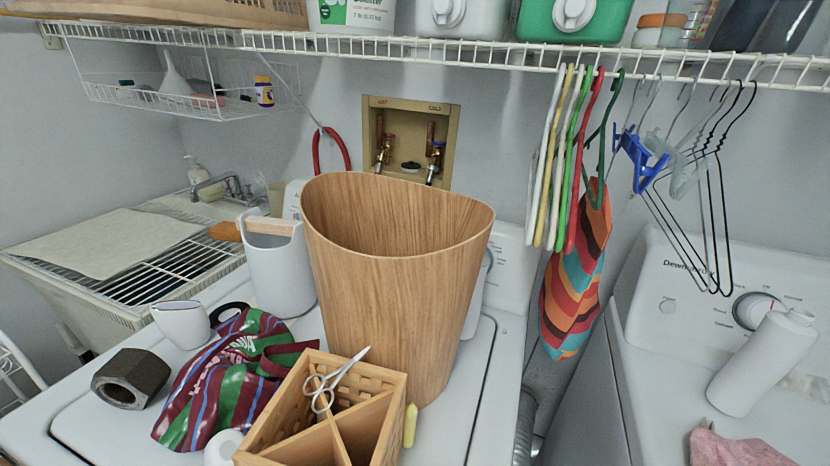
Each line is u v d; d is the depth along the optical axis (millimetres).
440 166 987
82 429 446
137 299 1133
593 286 476
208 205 1179
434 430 471
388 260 324
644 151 417
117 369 445
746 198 704
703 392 531
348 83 935
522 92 778
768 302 541
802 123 622
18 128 890
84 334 947
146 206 1128
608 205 477
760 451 440
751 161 675
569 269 529
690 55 422
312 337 610
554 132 509
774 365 436
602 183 419
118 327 788
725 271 579
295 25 796
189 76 1141
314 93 990
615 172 777
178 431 441
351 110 968
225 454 351
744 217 720
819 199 660
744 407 481
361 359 422
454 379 548
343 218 525
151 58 1143
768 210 699
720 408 499
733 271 575
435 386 485
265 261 564
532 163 733
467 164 906
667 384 540
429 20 524
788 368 432
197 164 1211
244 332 516
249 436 305
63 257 835
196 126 1243
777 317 434
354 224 546
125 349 475
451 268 350
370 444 398
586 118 496
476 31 508
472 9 495
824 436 477
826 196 654
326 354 392
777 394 536
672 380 548
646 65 671
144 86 887
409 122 1005
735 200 713
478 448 453
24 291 976
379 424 388
